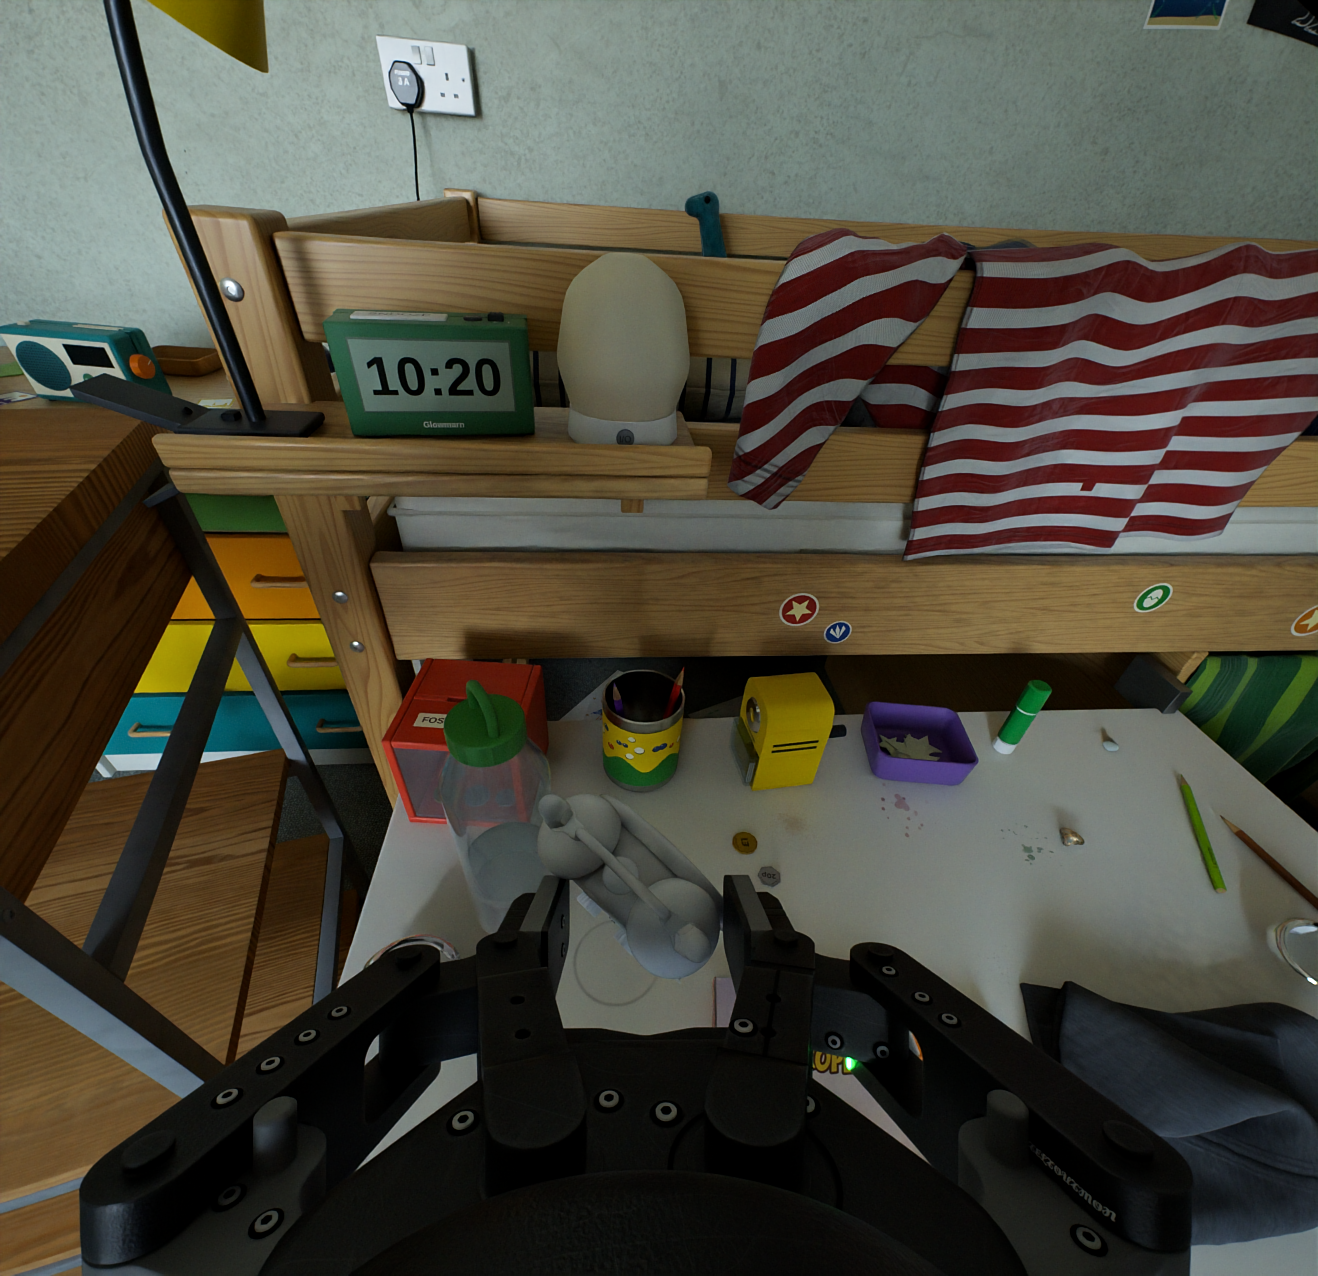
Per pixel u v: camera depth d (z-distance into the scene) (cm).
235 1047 62.8
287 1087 8.7
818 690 55.5
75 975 39.5
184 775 56.4
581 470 36.6
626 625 62.5
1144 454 51.2
